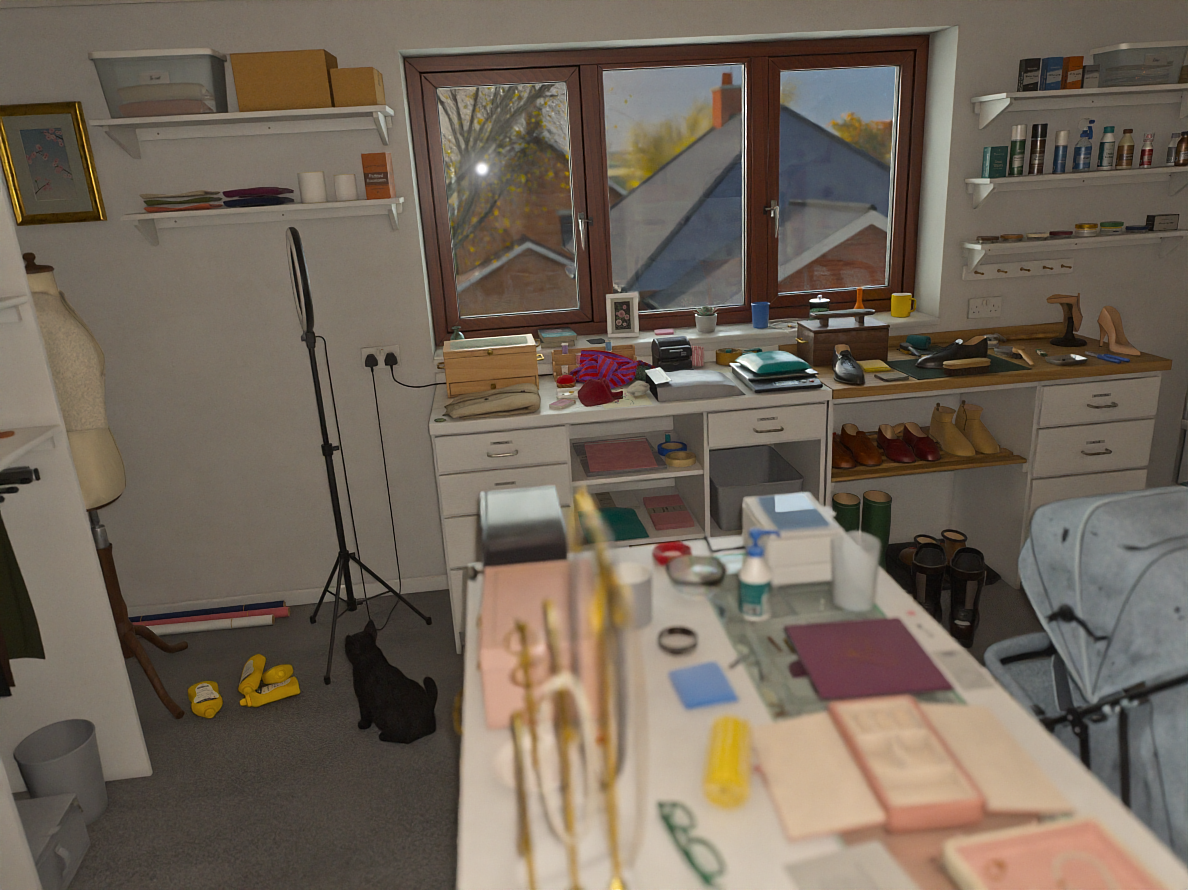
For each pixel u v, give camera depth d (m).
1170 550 1.485
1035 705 1.828
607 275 3.609
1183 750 1.453
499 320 3.621
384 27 3.036
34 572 2.391
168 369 3.296
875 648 1.386
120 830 2.408
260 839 2.345
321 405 3.021
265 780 2.576
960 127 3.388
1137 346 3.769
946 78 3.388
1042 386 3.156
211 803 2.493
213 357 3.303
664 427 3.581
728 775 1.057
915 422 3.715
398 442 3.493
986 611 3.273
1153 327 3.751
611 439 3.455
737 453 3.578
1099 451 3.255
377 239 3.247
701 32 3.168
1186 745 1.446
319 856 2.274
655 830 1.047
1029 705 1.829
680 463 3.138
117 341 3.243
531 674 1.222
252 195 2.995
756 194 3.583
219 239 3.179
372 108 2.854
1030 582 1.779
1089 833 0.993
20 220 3.061
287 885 2.186
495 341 3.232
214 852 2.308
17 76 2.944
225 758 2.685
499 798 1.116
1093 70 3.216
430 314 3.479
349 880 2.190
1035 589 1.771
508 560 1.496
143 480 3.412
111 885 2.218
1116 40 3.361
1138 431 3.250
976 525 3.665
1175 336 3.777
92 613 2.447
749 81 3.451
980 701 1.254
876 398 3.100
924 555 3.143
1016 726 1.196
